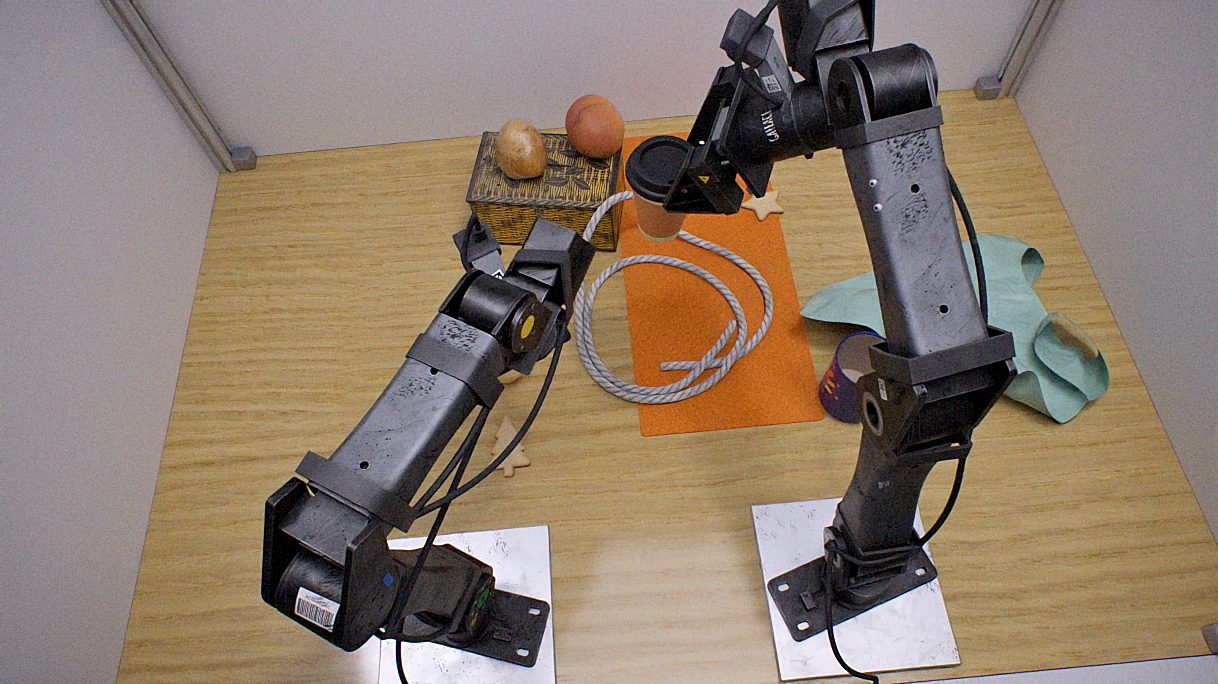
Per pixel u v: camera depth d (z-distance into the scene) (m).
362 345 1.176
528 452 1.082
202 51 1.177
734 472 1.055
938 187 0.595
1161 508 1.005
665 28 1.208
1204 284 0.960
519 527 1.022
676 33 1.217
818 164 1.300
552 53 1.231
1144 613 0.946
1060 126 1.224
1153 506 1.007
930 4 1.209
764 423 1.083
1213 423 0.967
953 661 0.921
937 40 1.269
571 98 1.312
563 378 1.134
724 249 1.210
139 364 1.073
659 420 1.092
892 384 0.617
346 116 1.306
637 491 1.048
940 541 0.998
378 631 0.675
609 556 1.009
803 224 1.244
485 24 1.176
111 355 1.015
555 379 1.134
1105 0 1.092
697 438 1.080
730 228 1.243
